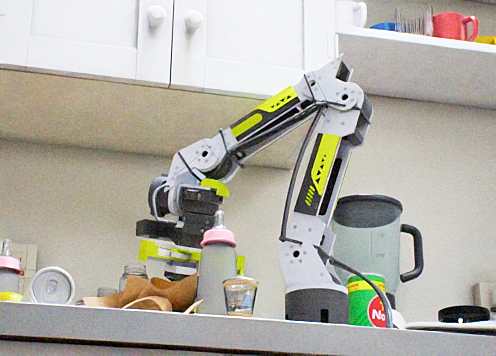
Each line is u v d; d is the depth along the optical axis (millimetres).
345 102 1558
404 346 1352
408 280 1926
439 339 1367
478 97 2222
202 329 1297
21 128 1934
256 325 1315
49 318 1258
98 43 1760
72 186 1984
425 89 2189
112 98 1807
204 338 1293
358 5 2043
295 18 1873
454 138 2228
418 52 2037
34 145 1998
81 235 1951
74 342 1284
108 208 1984
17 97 1810
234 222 2034
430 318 2054
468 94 2209
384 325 1716
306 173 1542
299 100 1593
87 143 1996
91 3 1786
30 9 1745
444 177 2185
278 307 1989
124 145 2002
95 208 1978
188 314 1300
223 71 1787
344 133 1545
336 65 1593
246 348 1301
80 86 1765
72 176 1992
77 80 1744
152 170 2035
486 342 1381
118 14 1790
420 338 1361
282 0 1881
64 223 1953
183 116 1872
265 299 1989
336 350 1328
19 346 1259
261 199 2067
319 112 1566
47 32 1745
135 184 2016
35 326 1250
